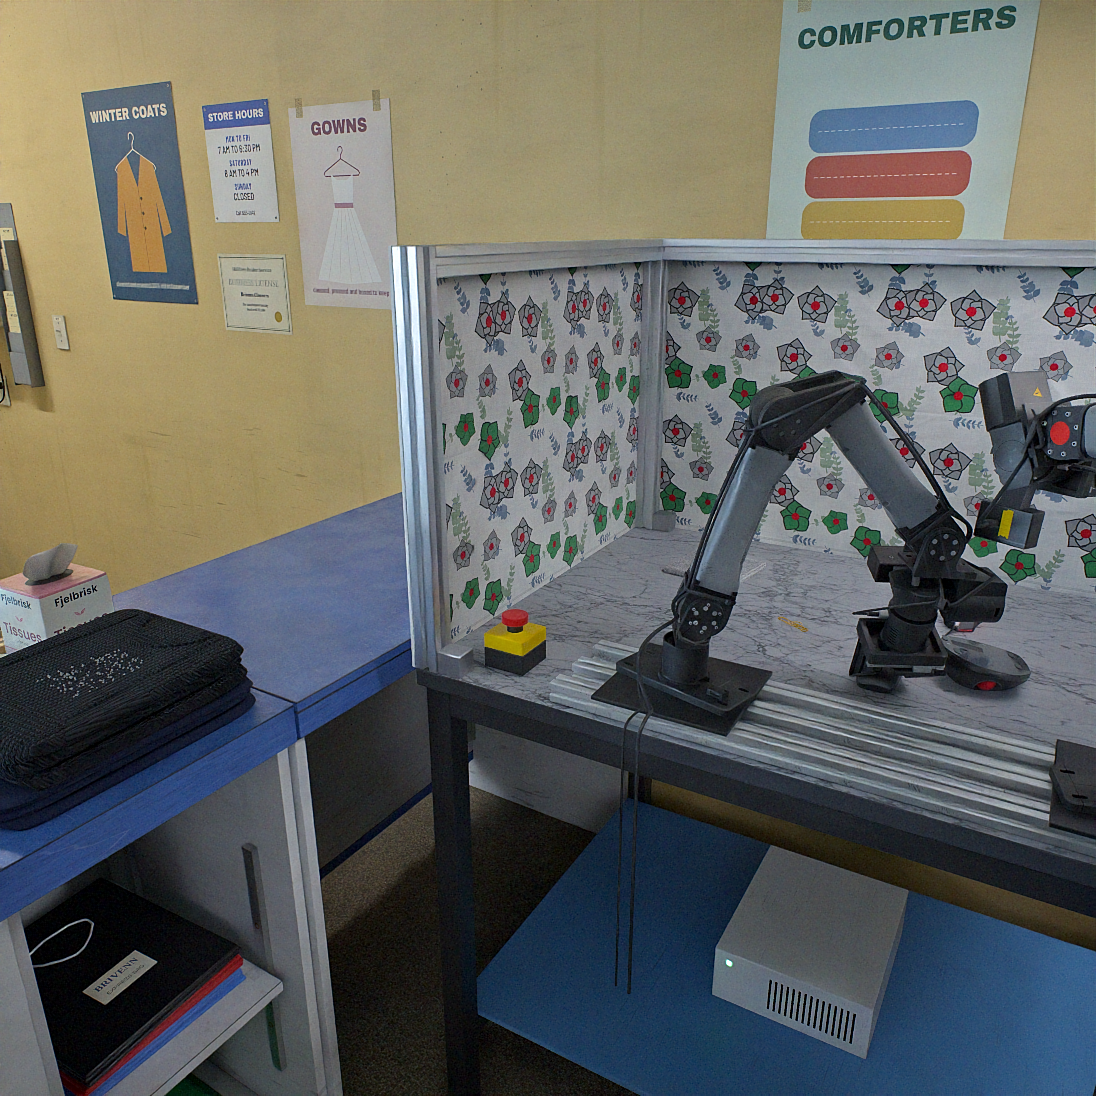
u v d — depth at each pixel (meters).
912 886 1.983
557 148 1.932
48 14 2.676
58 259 2.996
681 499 1.933
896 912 1.660
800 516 1.810
